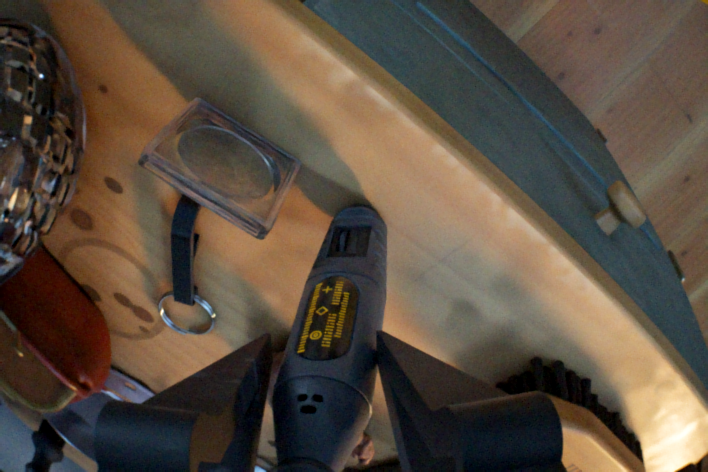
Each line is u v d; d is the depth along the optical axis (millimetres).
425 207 225
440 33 391
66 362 233
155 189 237
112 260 264
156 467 81
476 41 473
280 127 214
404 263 242
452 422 91
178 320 280
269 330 274
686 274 1090
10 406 399
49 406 254
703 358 369
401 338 266
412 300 252
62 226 257
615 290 251
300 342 154
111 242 258
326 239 207
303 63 199
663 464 323
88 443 345
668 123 915
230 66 202
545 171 318
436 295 249
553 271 235
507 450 85
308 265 249
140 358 304
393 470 320
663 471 330
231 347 286
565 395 245
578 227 286
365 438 287
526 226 224
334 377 141
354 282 176
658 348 255
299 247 244
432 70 288
